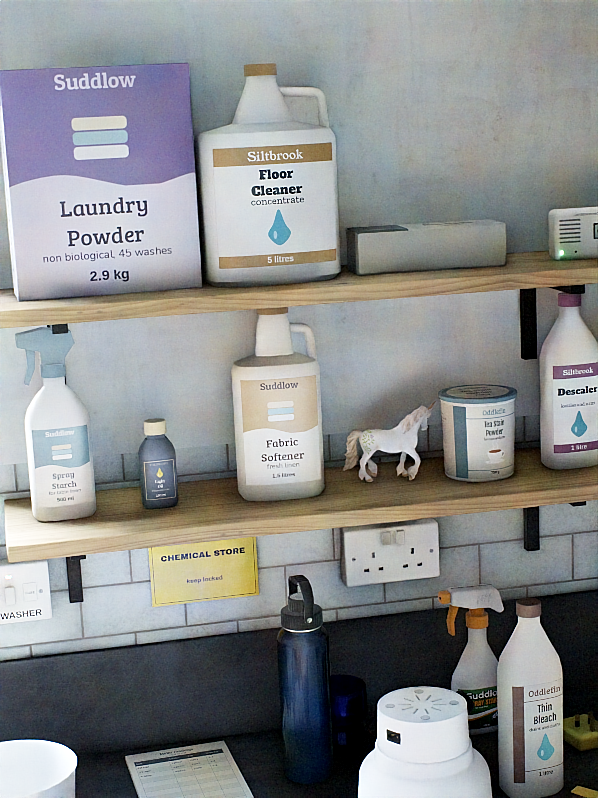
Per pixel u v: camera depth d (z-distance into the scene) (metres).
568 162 2.155
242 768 2.092
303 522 1.919
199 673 2.171
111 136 1.854
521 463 2.134
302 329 1.984
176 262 1.905
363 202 2.101
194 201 1.896
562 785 1.974
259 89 1.903
